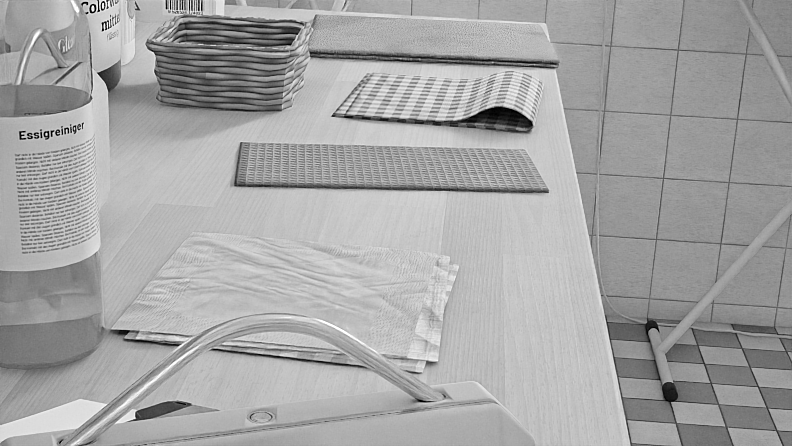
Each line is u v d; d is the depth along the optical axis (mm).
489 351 811
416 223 1028
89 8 1305
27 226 725
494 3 2993
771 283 3160
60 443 435
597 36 3001
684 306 3193
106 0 1331
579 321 861
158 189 1079
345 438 454
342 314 843
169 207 1038
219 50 1296
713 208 3111
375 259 936
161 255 939
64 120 719
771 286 3162
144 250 947
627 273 3177
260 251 943
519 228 1028
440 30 1718
